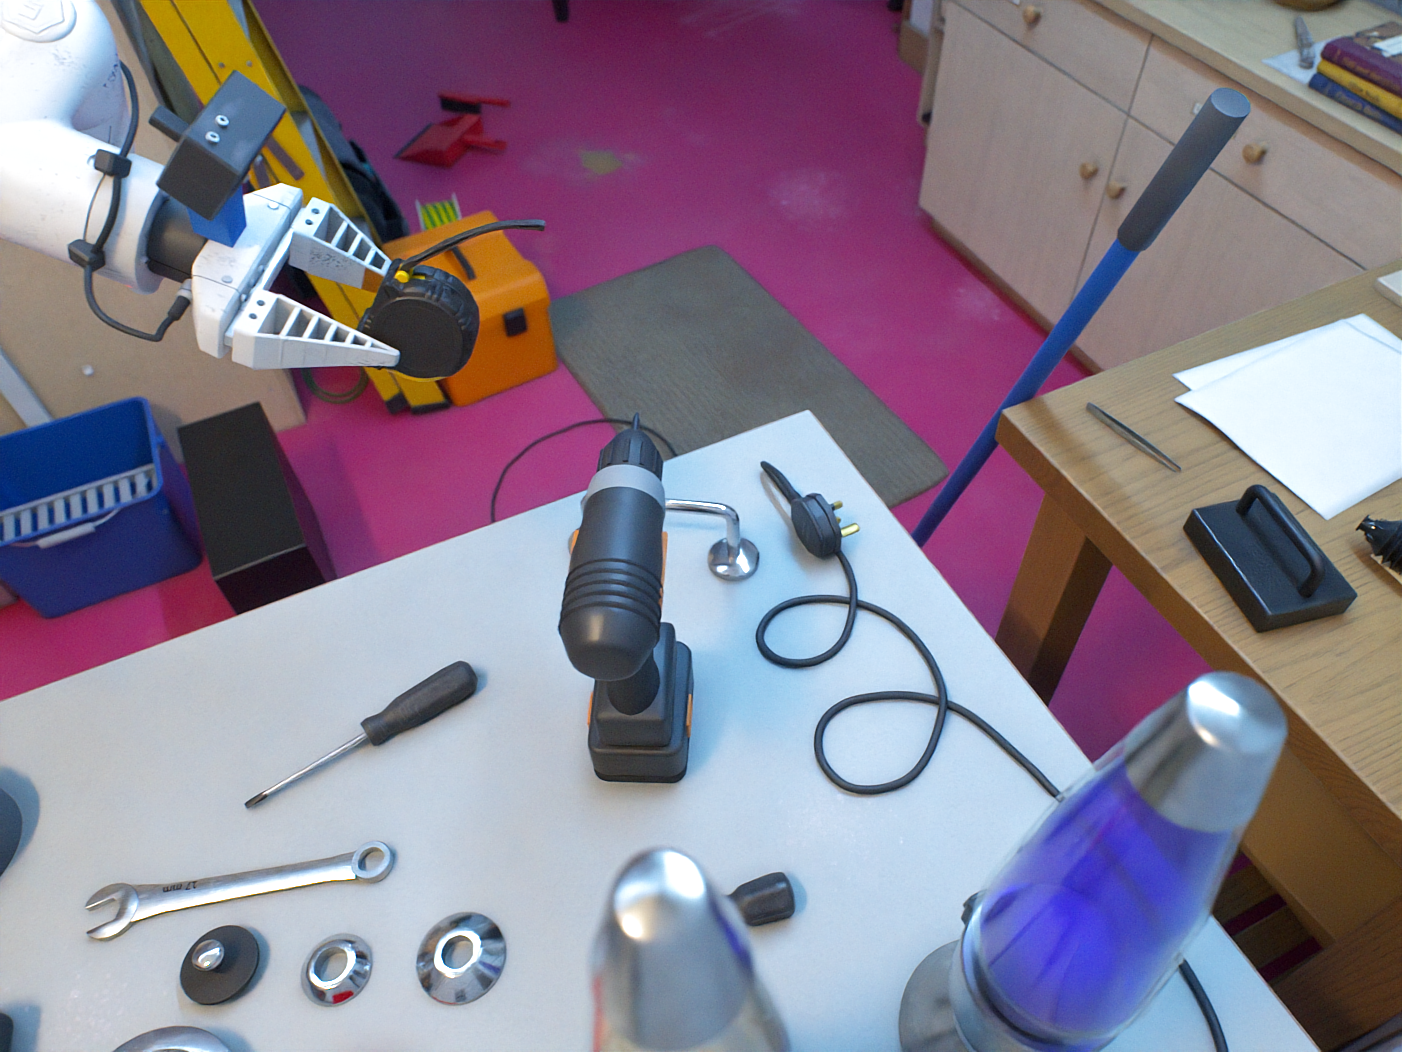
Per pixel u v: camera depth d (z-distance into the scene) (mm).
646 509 638
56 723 825
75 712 831
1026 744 786
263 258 611
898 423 2269
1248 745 322
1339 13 1769
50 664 1931
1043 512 1204
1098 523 1011
